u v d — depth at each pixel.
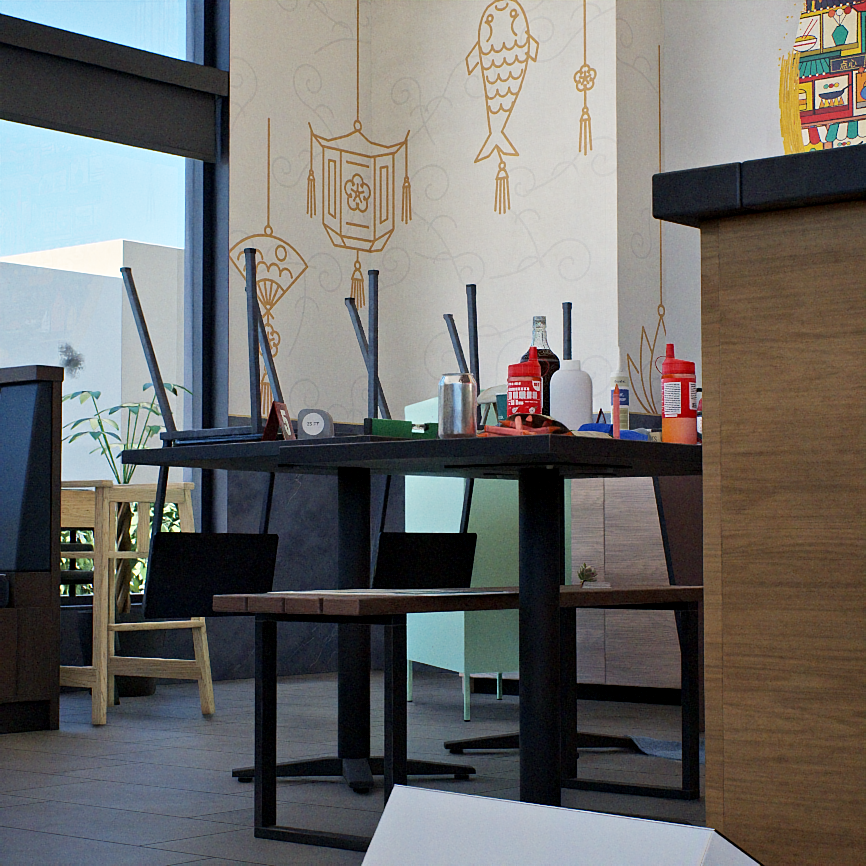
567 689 4.354
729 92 7.876
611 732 5.631
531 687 3.586
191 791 4.295
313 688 7.371
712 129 7.921
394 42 8.579
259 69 8.120
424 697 6.930
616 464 3.592
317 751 5.124
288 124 8.242
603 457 3.302
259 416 4.427
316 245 8.348
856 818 1.589
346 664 4.490
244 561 4.867
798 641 1.629
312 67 8.369
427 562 5.428
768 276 1.662
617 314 7.758
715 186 1.664
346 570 4.505
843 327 1.614
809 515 1.628
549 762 3.577
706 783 1.683
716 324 1.695
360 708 4.483
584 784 4.310
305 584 8.204
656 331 7.968
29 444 5.701
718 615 1.682
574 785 4.327
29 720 5.678
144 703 6.683
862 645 1.592
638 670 6.604
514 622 6.011
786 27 7.719
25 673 5.648
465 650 5.970
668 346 3.636
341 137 8.495
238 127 8.013
